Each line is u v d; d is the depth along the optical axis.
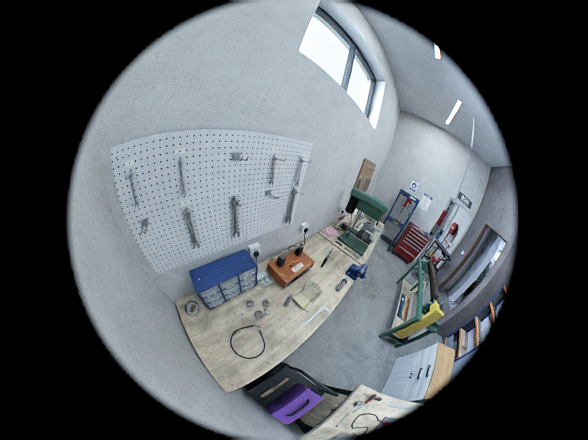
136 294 0.211
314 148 0.823
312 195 1.126
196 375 0.198
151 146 0.223
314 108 0.618
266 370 0.415
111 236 0.157
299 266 1.014
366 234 1.487
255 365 0.429
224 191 0.538
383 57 0.542
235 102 0.360
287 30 0.172
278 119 0.534
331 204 1.532
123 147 0.133
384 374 0.640
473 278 0.960
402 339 0.895
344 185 1.525
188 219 0.452
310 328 0.699
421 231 2.324
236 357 0.442
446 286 1.903
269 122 0.515
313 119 0.667
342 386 0.626
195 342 0.422
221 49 0.152
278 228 0.986
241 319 0.661
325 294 0.949
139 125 0.153
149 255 0.361
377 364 0.818
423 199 2.381
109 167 0.116
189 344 0.393
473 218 1.202
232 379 0.310
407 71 0.602
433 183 2.063
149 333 0.155
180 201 0.406
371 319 1.471
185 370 0.170
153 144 0.225
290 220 0.987
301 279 1.036
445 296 1.678
